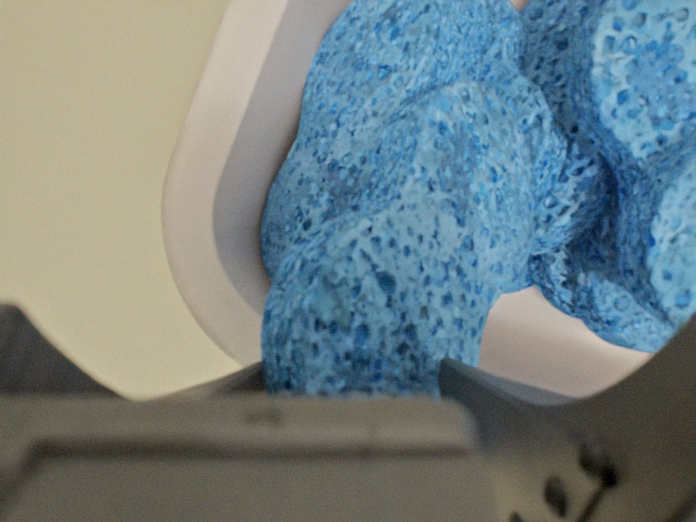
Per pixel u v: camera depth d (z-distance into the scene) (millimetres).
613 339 250
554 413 72
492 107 183
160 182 316
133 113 318
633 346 242
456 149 166
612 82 173
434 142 161
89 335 314
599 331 254
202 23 319
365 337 136
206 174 184
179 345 313
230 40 184
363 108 203
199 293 180
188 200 182
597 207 224
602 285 241
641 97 176
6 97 319
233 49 184
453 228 164
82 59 320
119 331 313
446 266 160
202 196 184
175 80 318
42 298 315
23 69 320
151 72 319
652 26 169
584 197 214
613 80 173
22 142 318
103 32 320
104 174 317
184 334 313
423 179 154
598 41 171
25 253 316
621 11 169
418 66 184
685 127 178
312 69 241
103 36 320
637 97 176
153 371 312
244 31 185
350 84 216
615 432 56
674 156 167
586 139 220
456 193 166
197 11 320
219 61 183
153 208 316
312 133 226
